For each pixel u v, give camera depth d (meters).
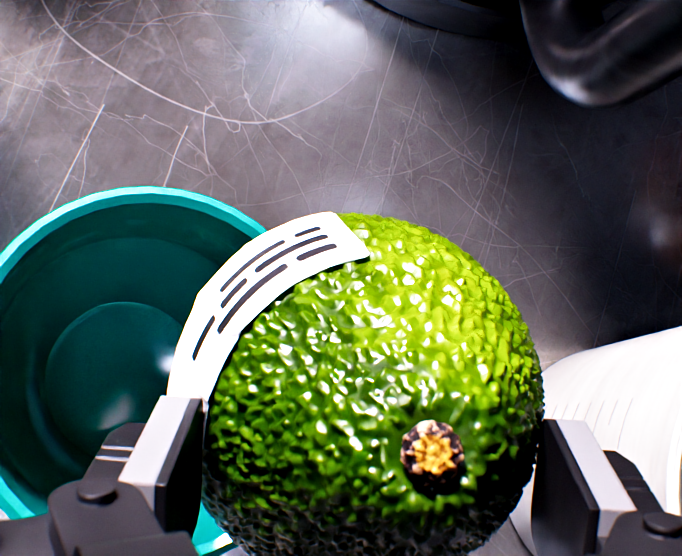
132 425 0.171
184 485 0.160
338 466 0.152
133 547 0.112
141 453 0.151
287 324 0.170
